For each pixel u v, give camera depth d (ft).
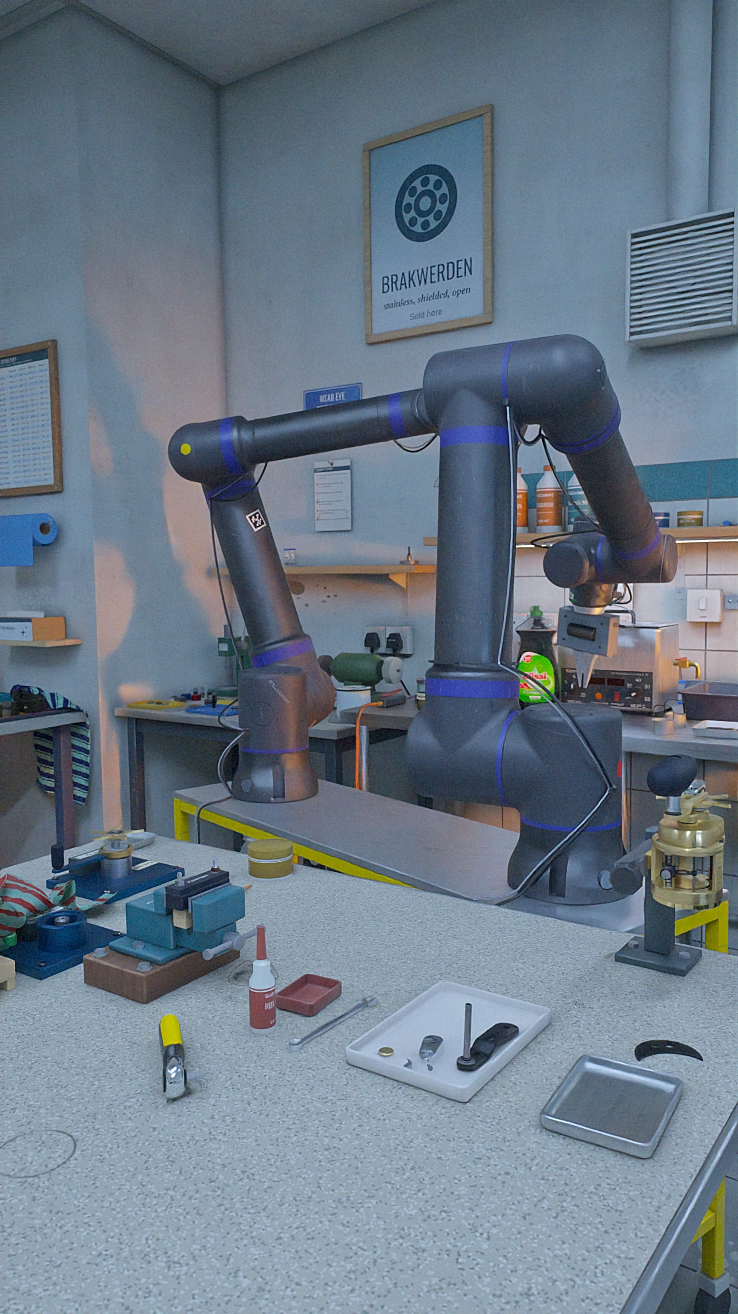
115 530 10.149
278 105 10.674
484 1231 2.071
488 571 5.127
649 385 8.607
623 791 7.094
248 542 7.573
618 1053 2.813
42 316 10.091
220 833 11.636
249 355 11.182
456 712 5.115
